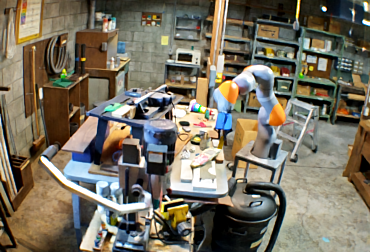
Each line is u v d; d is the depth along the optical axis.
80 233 2.005
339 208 3.183
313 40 5.635
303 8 5.591
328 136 5.273
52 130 3.832
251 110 6.198
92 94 4.872
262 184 2.299
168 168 1.361
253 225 2.186
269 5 5.635
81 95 4.463
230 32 5.882
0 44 2.444
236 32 5.875
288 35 5.824
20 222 2.478
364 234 2.672
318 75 6.059
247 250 2.329
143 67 6.227
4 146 2.532
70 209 2.835
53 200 2.918
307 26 5.336
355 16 3.615
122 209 1.135
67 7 3.962
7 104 2.792
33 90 3.346
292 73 6.104
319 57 5.918
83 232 2.561
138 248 1.383
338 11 3.684
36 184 3.120
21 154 3.201
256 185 2.298
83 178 1.796
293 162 4.226
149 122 1.321
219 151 2.191
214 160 2.167
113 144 2.203
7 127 2.835
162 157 1.242
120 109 1.812
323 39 5.790
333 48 5.826
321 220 2.980
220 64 3.406
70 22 4.196
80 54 4.607
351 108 6.289
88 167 1.909
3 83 2.650
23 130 3.231
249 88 2.122
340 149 4.771
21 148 3.196
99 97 4.885
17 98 3.011
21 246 2.178
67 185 1.047
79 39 4.519
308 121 4.126
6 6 2.350
